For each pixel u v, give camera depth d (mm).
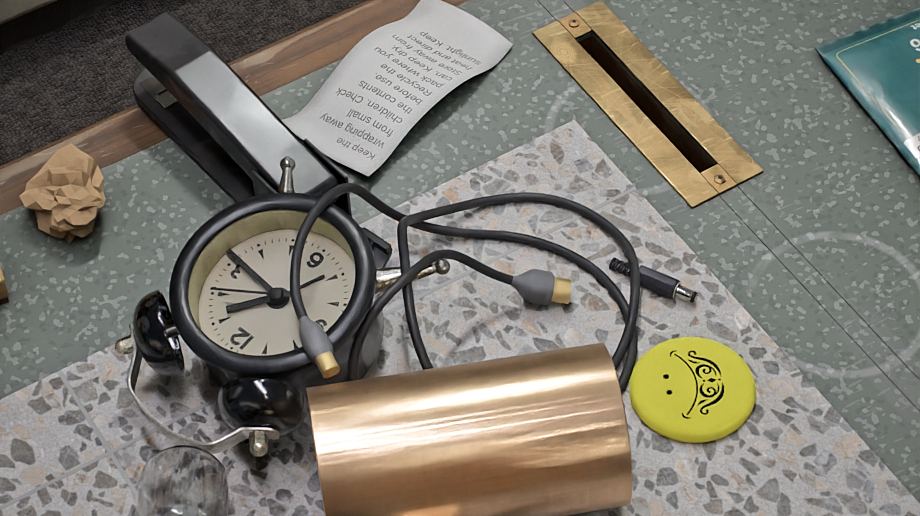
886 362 1020
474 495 917
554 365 932
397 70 1128
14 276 1067
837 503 971
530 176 1095
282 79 1146
